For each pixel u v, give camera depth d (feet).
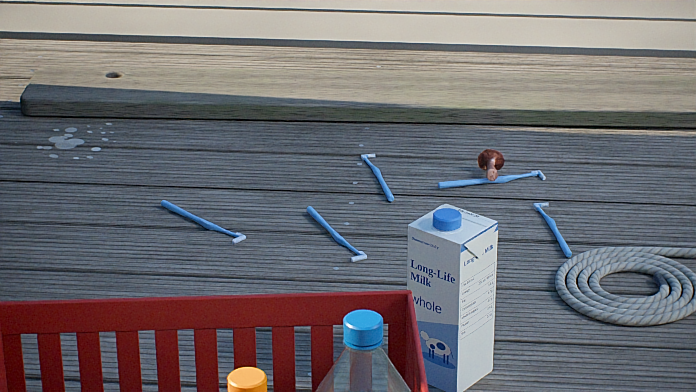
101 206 7.501
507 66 8.971
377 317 4.462
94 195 7.601
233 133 8.203
